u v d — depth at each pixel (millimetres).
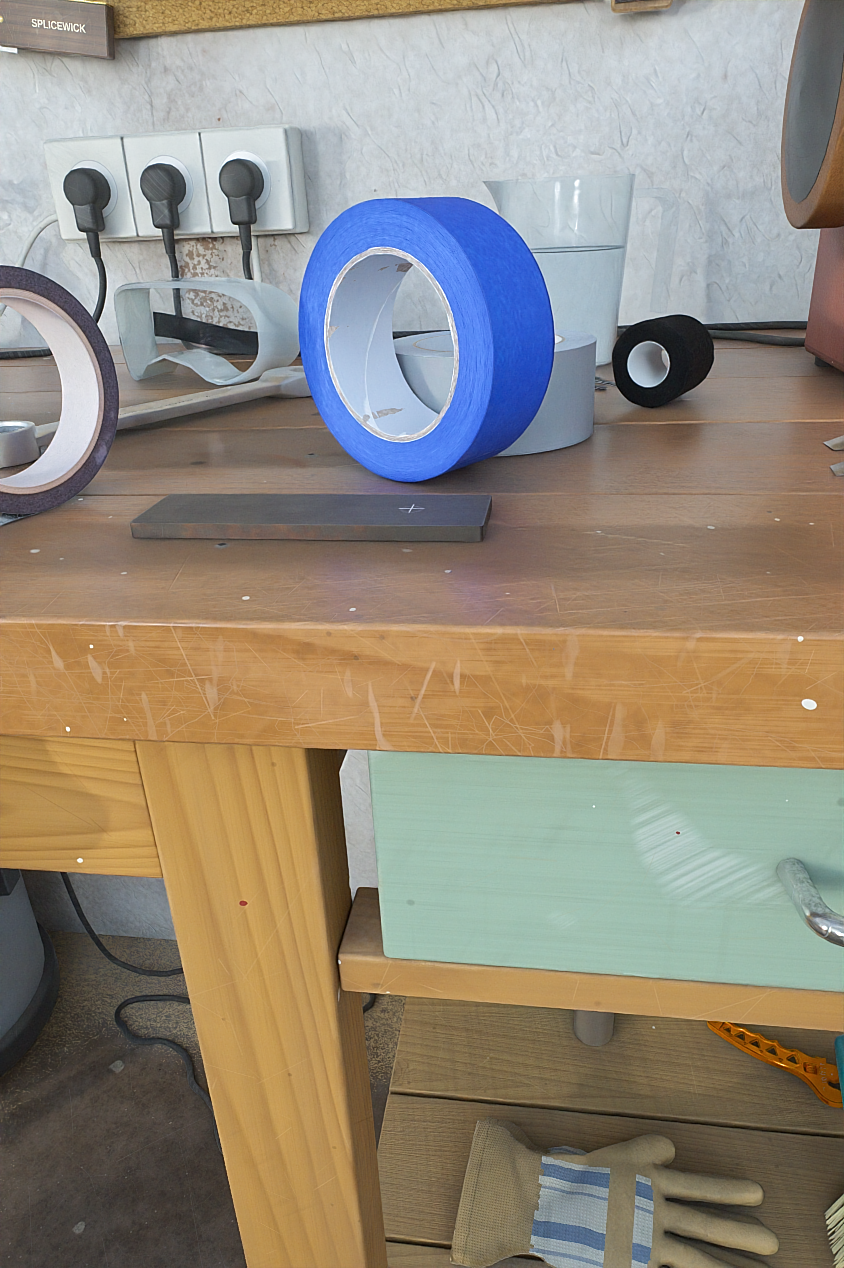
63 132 861
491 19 772
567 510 358
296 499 366
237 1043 409
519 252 360
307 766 336
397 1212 754
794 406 515
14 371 789
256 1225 471
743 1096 838
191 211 827
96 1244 934
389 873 356
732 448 436
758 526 330
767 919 339
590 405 461
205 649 278
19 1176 1005
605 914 349
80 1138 1043
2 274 350
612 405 540
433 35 783
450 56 788
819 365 630
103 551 337
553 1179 732
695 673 258
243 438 504
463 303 347
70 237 853
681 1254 683
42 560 331
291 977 385
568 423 446
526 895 351
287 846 353
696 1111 826
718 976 355
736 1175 770
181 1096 1088
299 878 360
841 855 322
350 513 345
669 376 513
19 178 885
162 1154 1021
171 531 345
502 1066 878
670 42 761
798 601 268
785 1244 718
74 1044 1164
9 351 865
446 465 383
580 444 457
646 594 278
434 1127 823
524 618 265
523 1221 706
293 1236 471
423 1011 943
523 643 261
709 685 259
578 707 268
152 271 906
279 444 487
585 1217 702
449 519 333
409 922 366
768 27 747
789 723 260
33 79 844
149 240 893
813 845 322
